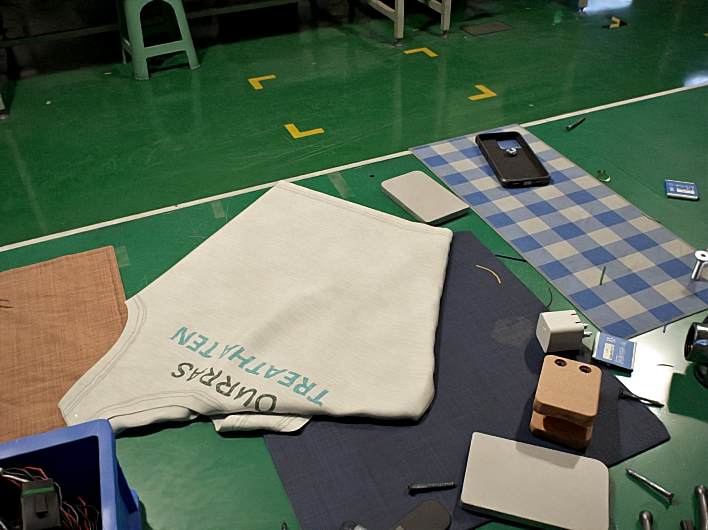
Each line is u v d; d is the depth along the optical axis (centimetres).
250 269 82.8
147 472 59.9
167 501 57.5
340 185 98.8
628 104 119.5
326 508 56.5
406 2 432.1
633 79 326.5
